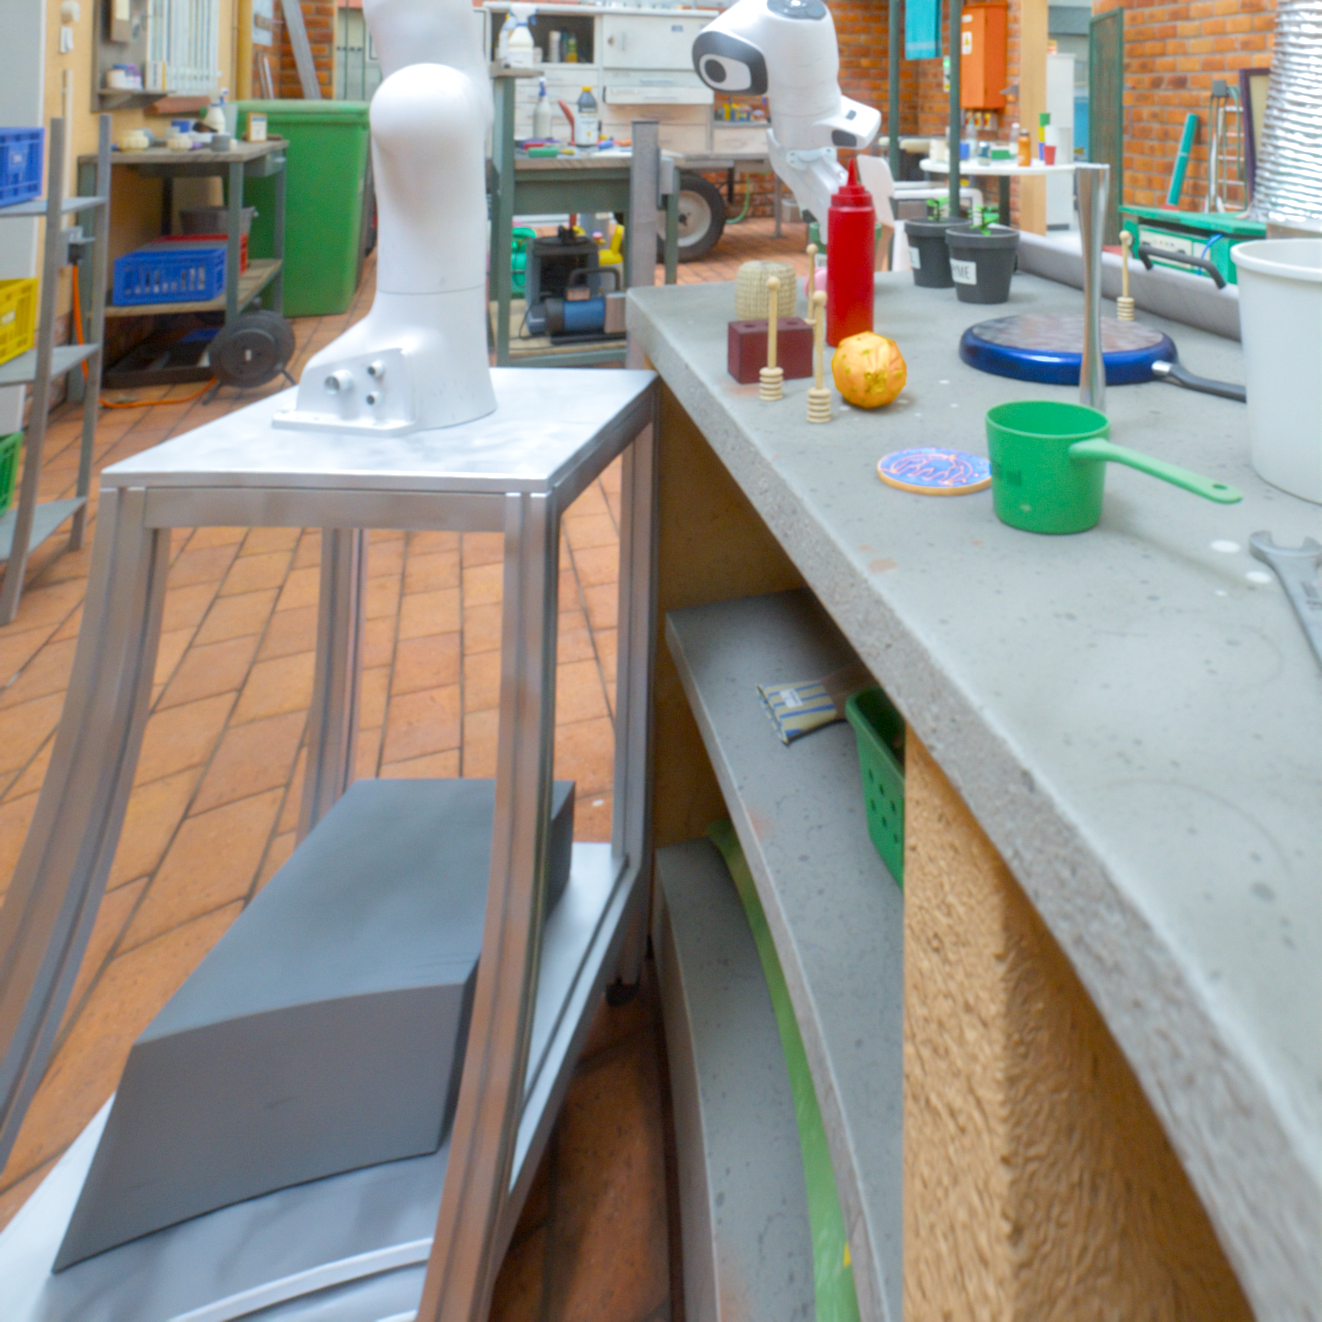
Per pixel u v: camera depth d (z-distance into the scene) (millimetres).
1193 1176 377
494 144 4560
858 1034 832
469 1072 1019
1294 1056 348
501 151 3726
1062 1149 559
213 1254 1072
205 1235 1084
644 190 3724
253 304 3893
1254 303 808
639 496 1375
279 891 1211
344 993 1093
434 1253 1017
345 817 1300
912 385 1062
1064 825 442
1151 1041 392
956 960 590
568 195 3807
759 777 1105
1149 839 423
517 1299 1160
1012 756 483
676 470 1468
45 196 3637
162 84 4584
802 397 1017
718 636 1388
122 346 4504
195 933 1542
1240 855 417
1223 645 569
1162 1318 574
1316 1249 334
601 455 1186
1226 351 1225
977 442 892
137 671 1073
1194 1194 584
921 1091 630
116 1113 1102
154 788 1810
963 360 1152
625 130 6820
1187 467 840
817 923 922
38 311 3629
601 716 1926
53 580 2536
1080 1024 565
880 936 909
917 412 973
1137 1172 573
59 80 3727
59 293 3793
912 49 5705
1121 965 407
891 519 730
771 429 921
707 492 1483
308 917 1175
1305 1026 356
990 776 502
